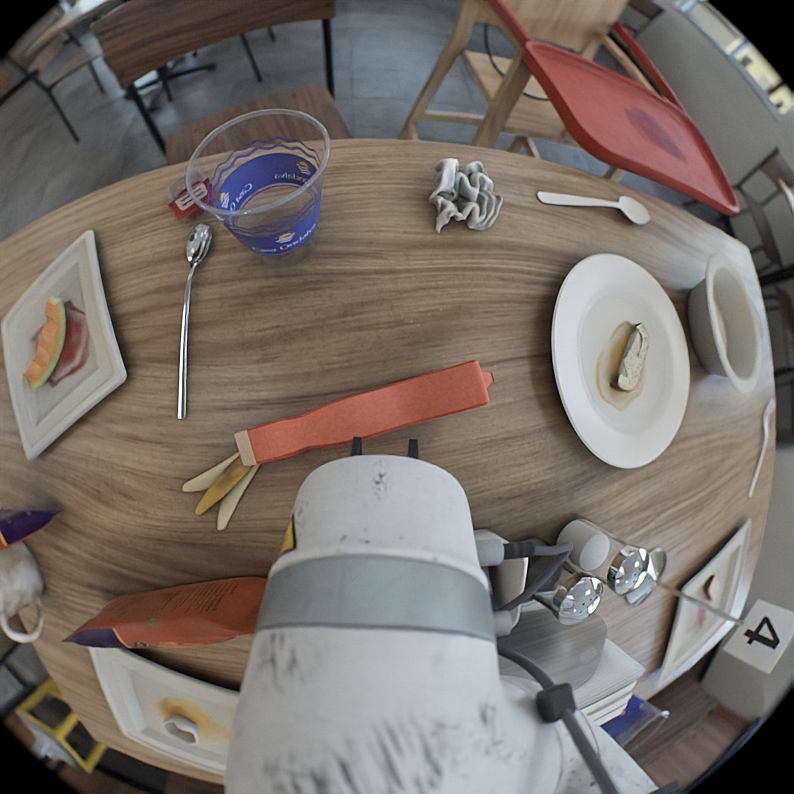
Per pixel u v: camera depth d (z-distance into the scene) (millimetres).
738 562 256
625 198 258
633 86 274
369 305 231
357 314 230
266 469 218
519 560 181
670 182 261
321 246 230
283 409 222
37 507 189
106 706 172
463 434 233
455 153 247
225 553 211
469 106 1091
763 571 786
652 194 1186
